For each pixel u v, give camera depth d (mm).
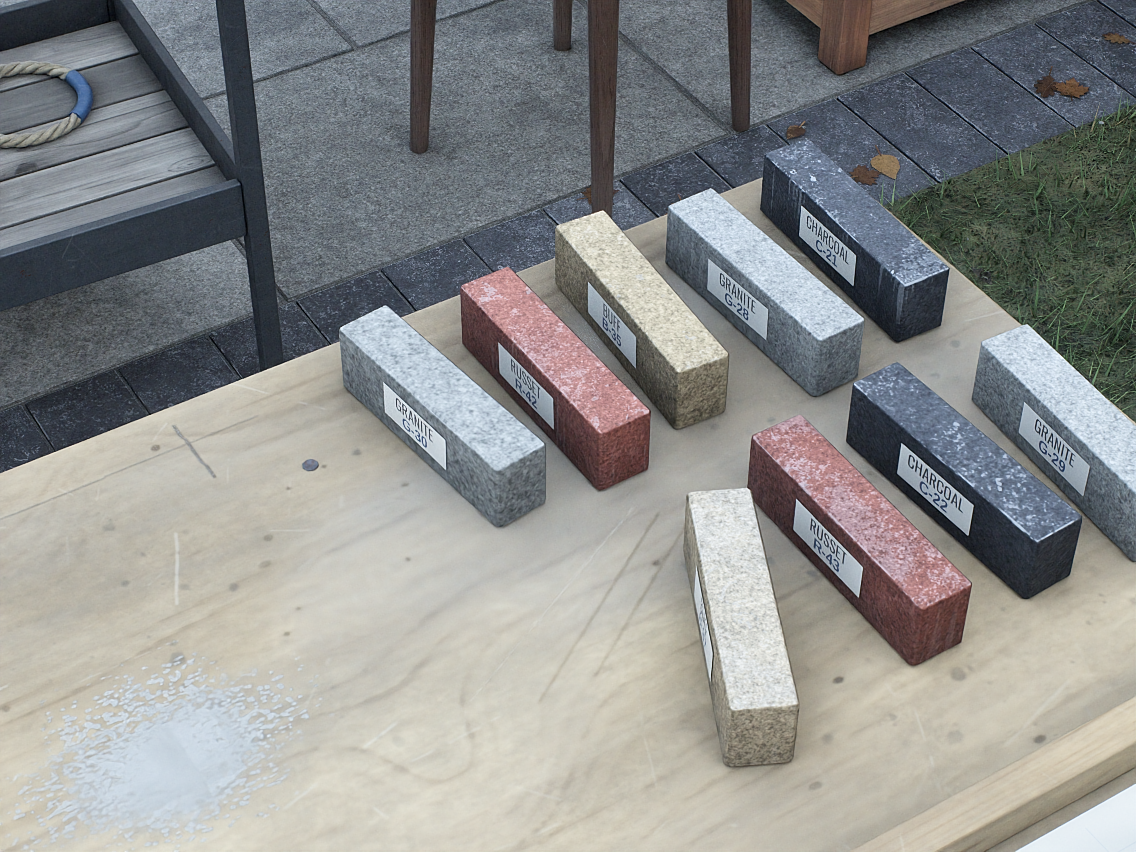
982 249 2556
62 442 2324
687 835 929
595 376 1074
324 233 2577
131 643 1003
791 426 1049
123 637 1006
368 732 967
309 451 1093
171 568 1036
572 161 2678
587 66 2823
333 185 2642
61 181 2251
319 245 2561
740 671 941
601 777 950
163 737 963
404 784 947
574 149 2696
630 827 931
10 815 934
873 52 2849
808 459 1033
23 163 2272
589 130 2724
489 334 1113
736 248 1145
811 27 2890
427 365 1079
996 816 895
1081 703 981
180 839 926
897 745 963
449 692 984
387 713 975
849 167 2673
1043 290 2504
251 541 1049
